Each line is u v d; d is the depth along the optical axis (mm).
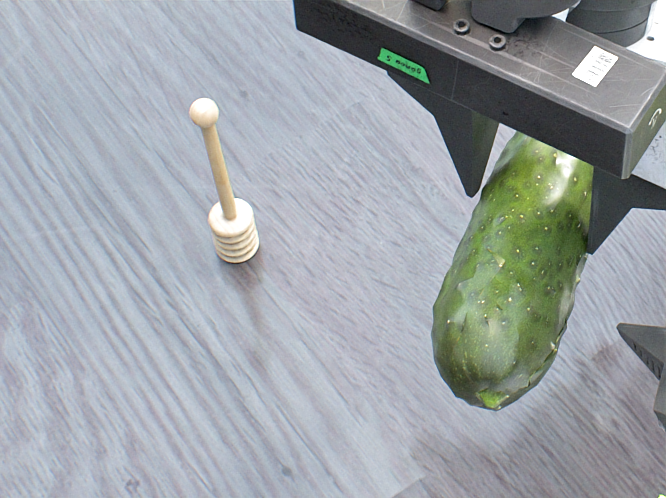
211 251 906
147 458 844
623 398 865
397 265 903
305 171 933
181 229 913
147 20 986
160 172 932
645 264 906
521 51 609
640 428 857
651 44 693
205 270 900
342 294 894
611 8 666
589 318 889
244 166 934
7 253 904
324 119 951
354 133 947
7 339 877
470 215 920
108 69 967
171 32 981
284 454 846
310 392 864
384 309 890
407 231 914
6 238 908
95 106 954
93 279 896
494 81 607
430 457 847
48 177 929
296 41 979
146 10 989
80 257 903
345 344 879
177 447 847
